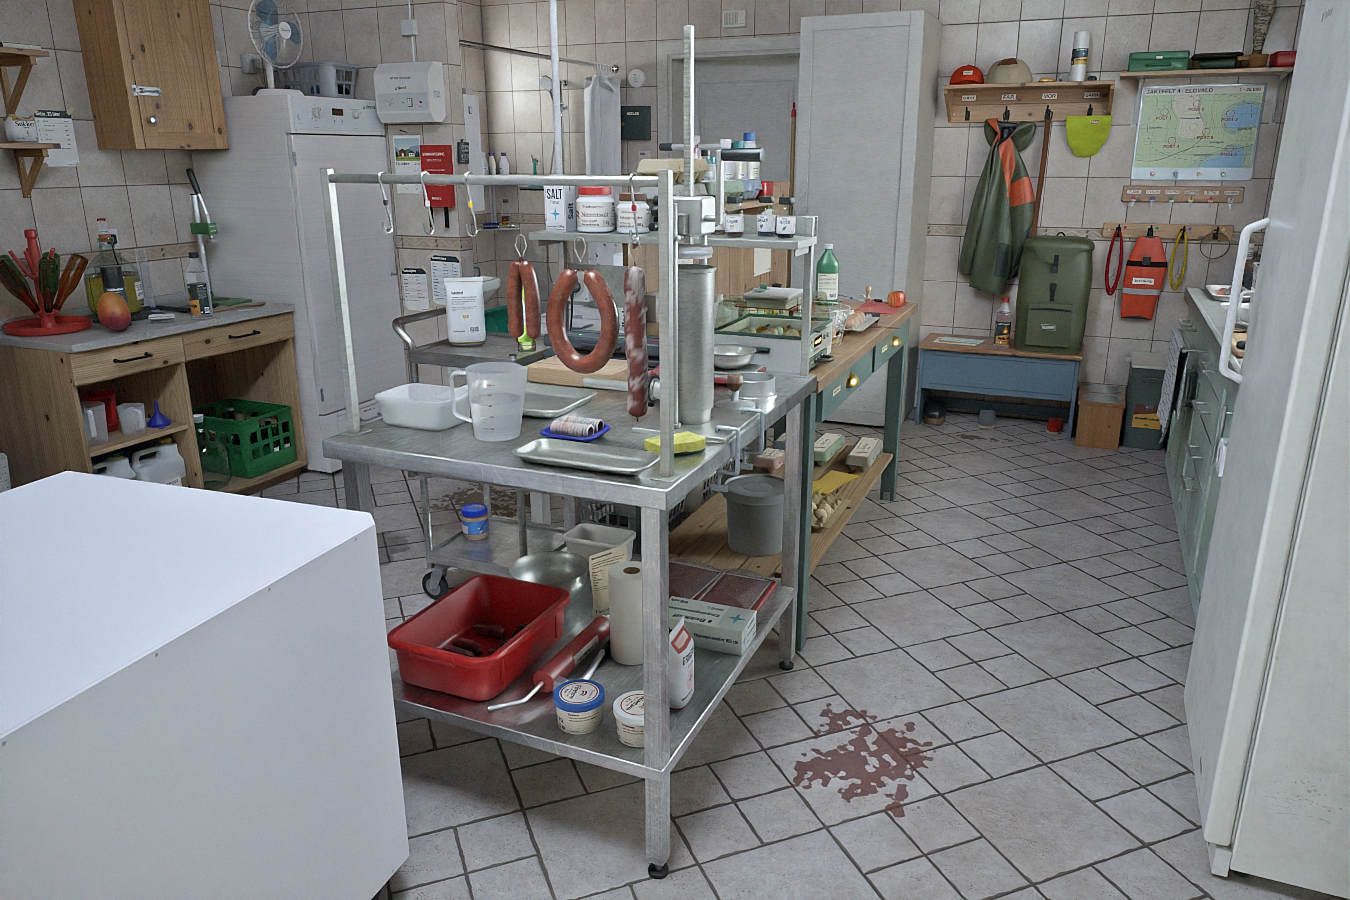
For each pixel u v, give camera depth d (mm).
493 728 2046
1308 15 1931
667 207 1599
